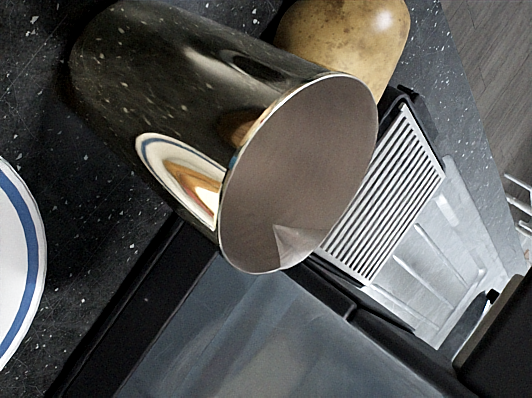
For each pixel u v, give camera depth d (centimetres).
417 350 36.8
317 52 34.0
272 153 29.8
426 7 48.9
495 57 293.2
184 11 27.2
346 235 47.7
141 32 25.4
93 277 37.1
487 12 262.8
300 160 29.0
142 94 23.8
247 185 29.6
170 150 22.5
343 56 33.9
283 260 26.6
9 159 28.8
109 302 39.3
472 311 126.9
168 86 23.0
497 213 94.6
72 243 34.4
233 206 28.7
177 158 22.2
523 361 33.6
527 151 412.5
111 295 39.1
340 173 27.9
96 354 37.8
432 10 49.8
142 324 37.0
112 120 25.3
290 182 29.0
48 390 39.2
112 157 33.4
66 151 31.0
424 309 93.3
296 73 21.5
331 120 27.5
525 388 33.0
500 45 290.5
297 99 28.4
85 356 38.1
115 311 38.2
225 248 25.3
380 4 33.8
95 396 36.7
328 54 33.9
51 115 29.3
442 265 88.4
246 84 21.4
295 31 34.9
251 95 21.0
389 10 34.0
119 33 25.9
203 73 22.5
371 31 33.8
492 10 265.4
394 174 48.8
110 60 25.5
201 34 24.4
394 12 34.1
